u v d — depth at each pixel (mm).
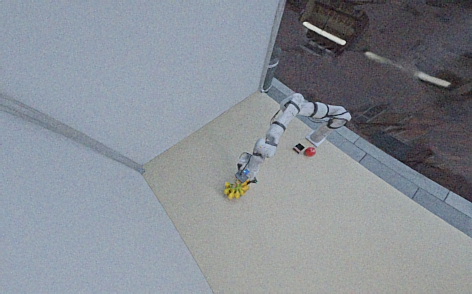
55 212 358
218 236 887
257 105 1377
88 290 313
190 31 657
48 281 278
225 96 1163
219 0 658
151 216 722
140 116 775
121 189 656
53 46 459
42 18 424
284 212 965
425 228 981
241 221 928
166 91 774
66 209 383
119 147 825
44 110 539
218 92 1069
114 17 489
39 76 482
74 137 623
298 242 896
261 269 831
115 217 501
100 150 732
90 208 442
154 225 688
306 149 1133
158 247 598
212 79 938
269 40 1067
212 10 664
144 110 766
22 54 443
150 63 635
